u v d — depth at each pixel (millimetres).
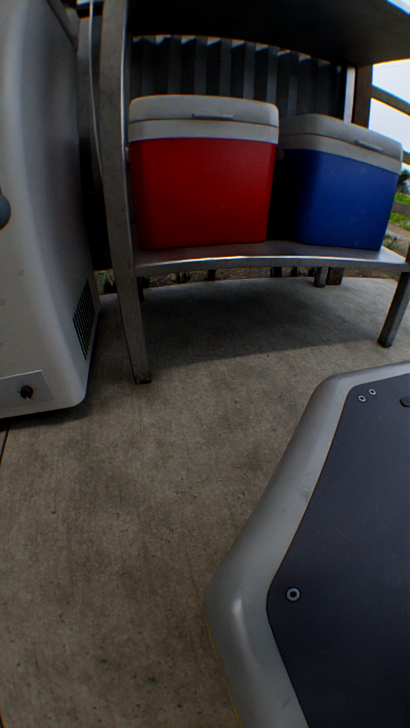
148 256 465
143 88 487
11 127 175
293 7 202
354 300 955
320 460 175
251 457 471
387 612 98
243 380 613
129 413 533
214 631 108
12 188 227
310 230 542
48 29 124
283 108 610
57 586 283
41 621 238
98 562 322
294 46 392
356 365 667
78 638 233
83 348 530
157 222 454
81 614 261
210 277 1024
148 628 261
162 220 455
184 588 308
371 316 872
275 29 311
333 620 100
